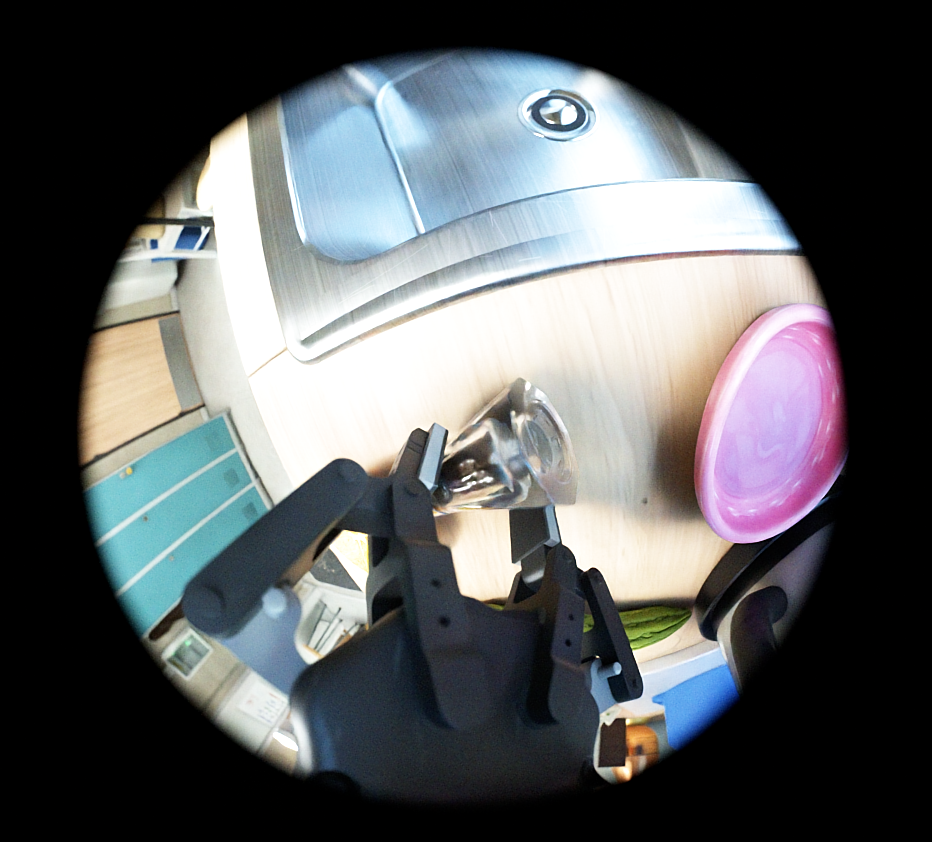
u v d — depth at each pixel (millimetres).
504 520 156
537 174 194
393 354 134
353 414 155
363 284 121
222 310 1304
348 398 152
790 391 71
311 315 135
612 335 104
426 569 56
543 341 113
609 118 136
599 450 125
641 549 140
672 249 76
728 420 91
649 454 118
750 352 62
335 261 121
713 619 121
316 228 125
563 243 91
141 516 836
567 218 86
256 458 1738
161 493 1005
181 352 1530
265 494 1844
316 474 64
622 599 160
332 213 137
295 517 52
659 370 102
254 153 92
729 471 98
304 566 56
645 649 184
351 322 129
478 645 52
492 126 175
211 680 1020
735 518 95
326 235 133
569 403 121
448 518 166
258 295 142
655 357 101
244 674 1226
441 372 131
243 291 144
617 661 63
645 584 150
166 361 1389
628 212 77
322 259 120
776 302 65
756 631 51
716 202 58
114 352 911
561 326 109
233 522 1486
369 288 121
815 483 67
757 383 79
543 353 116
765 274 63
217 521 1363
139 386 1149
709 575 130
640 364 104
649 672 178
